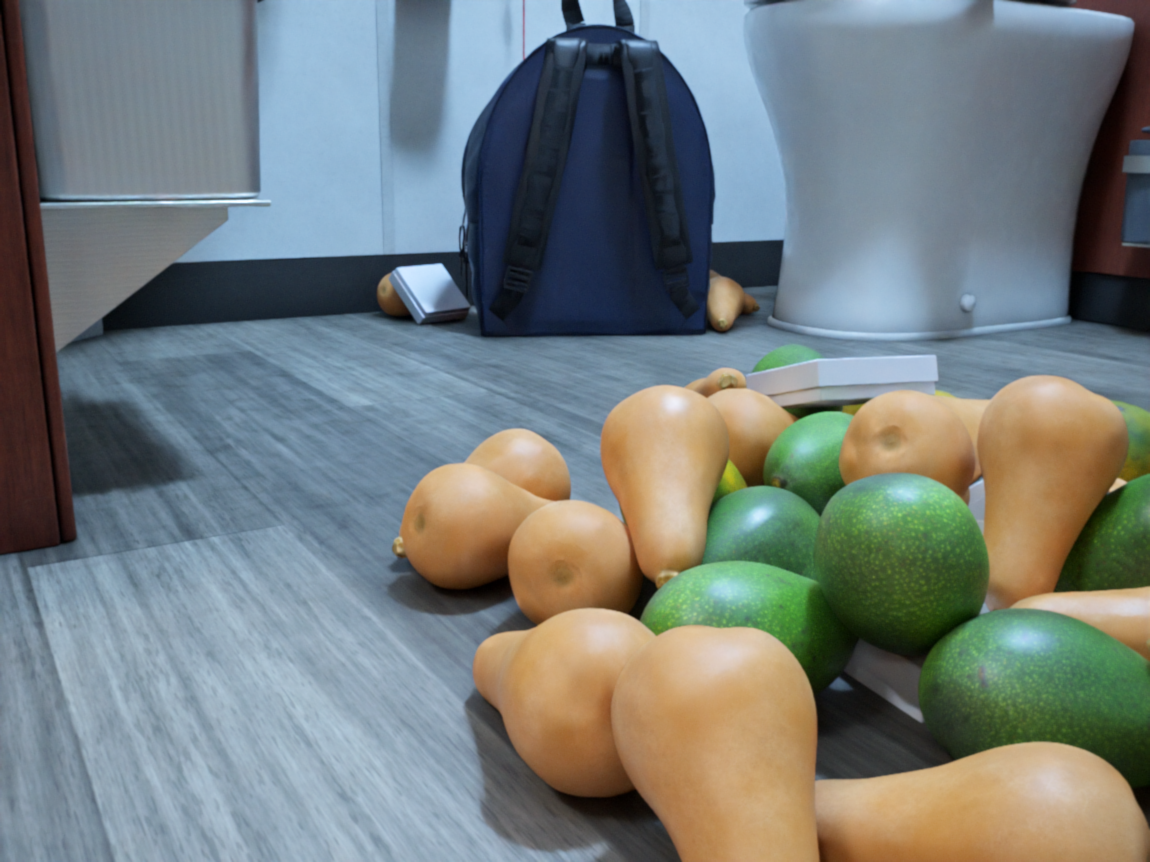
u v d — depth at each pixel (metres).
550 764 0.371
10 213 0.587
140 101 0.691
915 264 1.409
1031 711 0.373
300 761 0.416
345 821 0.378
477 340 1.381
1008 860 0.284
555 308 1.407
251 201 0.737
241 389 1.075
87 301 0.740
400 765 0.414
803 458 0.566
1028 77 1.369
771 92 1.428
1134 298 1.555
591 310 1.415
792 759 0.316
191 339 1.362
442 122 1.609
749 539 0.514
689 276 1.421
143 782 0.400
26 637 0.518
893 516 0.404
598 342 1.377
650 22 1.762
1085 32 1.387
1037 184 1.487
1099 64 1.429
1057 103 1.428
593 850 0.364
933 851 0.303
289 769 0.410
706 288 1.429
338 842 0.367
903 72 1.297
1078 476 0.473
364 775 0.407
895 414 0.526
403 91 1.567
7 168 0.581
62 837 0.367
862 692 0.476
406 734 0.436
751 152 1.933
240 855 0.359
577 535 0.503
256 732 0.436
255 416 0.965
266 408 0.996
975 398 1.077
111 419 0.947
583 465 0.824
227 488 0.755
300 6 1.463
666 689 0.323
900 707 0.461
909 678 0.452
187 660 0.497
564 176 1.366
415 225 1.623
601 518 0.512
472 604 0.565
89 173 0.686
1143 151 1.402
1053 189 1.511
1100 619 0.436
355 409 0.996
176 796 0.392
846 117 1.350
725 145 1.898
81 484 0.760
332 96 1.514
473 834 0.372
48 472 0.627
